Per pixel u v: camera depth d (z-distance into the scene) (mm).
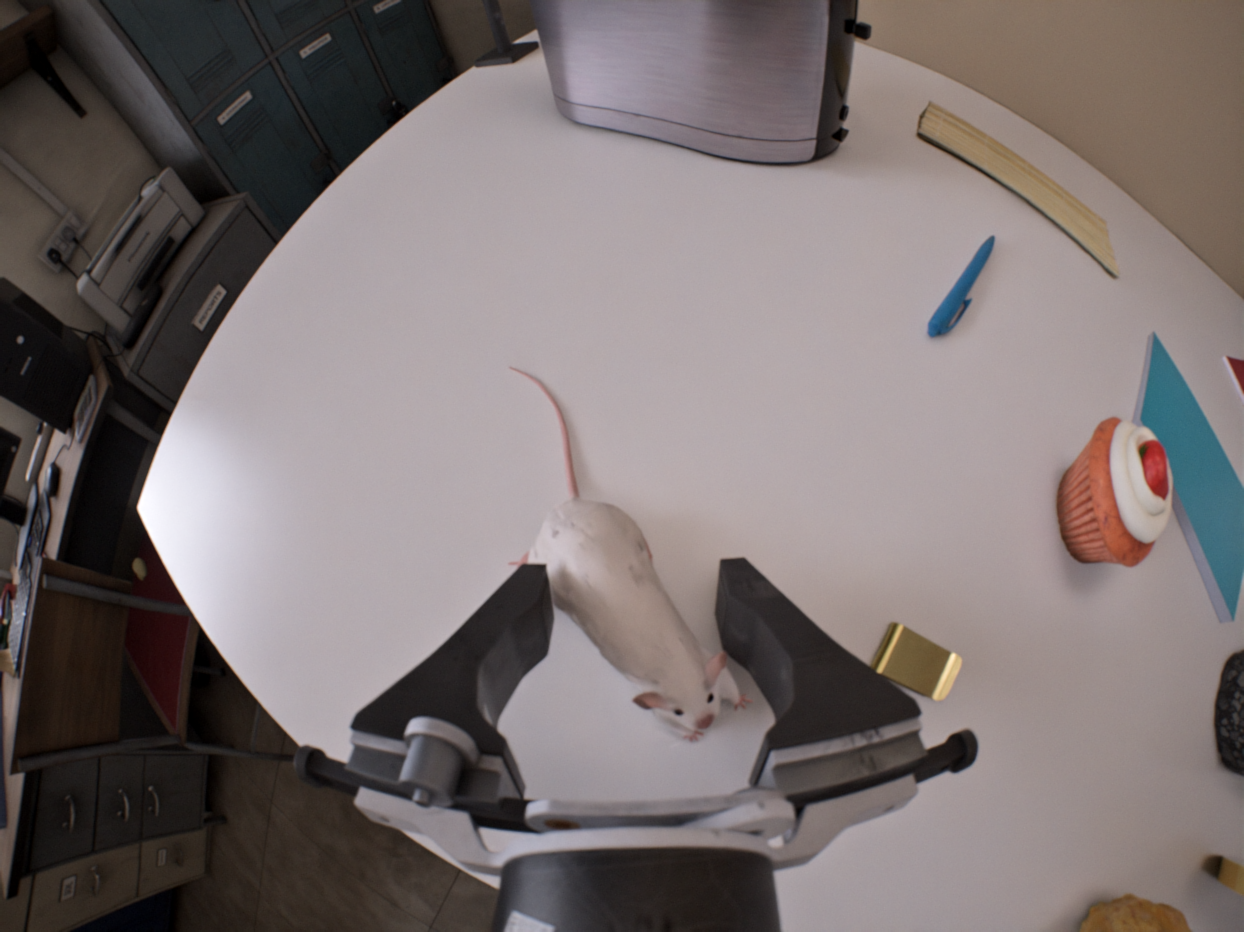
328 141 922
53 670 196
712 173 268
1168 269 205
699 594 178
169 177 496
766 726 154
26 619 258
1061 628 139
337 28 670
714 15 168
